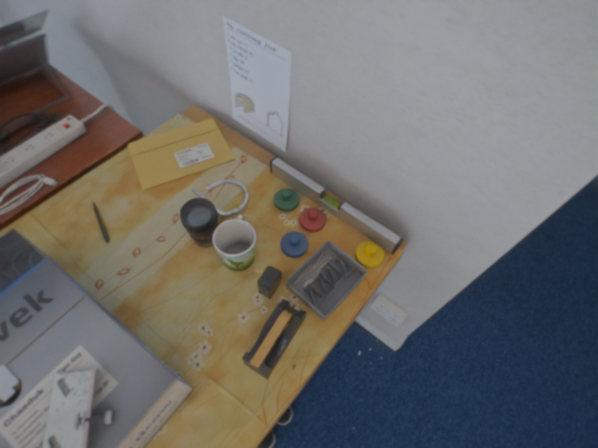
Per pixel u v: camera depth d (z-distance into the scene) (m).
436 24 0.532
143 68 1.265
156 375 0.573
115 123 1.049
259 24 0.764
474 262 0.820
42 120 1.047
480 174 0.654
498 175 0.631
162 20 0.991
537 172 0.581
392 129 0.718
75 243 0.847
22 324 0.610
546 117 0.518
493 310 1.564
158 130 1.049
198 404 0.673
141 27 1.088
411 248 0.942
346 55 0.672
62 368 0.575
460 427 1.322
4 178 0.905
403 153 0.741
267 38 0.776
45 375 0.569
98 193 0.925
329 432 1.303
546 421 1.339
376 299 1.222
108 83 1.591
